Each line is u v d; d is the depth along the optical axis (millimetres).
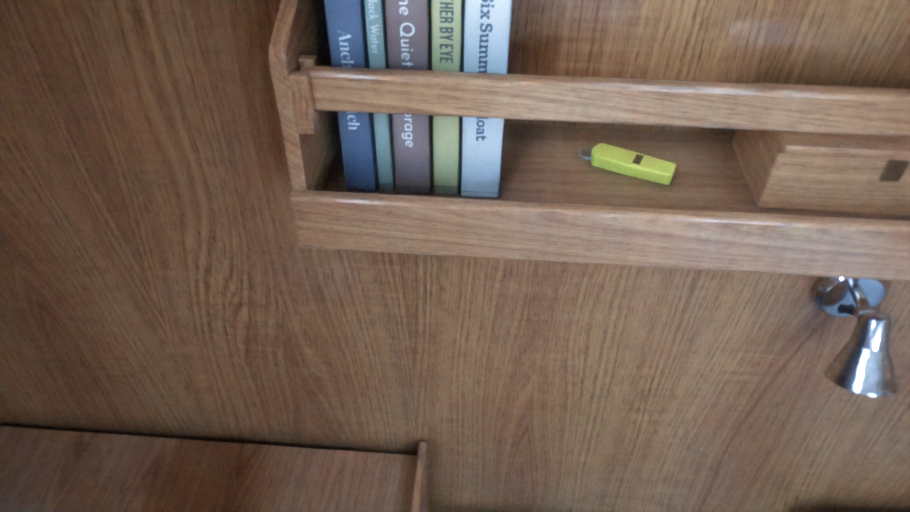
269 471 982
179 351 890
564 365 850
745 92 437
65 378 951
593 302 772
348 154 526
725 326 782
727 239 490
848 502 1011
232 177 692
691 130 616
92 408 997
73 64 619
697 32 556
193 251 766
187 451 1005
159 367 917
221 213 725
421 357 861
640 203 540
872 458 933
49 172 706
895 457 927
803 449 931
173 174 695
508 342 829
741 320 774
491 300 783
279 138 656
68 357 918
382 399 927
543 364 852
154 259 780
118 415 1004
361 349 859
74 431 1029
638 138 609
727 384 851
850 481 974
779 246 490
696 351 814
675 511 1067
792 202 531
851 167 506
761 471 974
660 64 576
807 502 1020
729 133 615
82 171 702
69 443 1014
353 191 549
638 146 599
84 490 959
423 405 929
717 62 571
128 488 962
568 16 555
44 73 628
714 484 1006
